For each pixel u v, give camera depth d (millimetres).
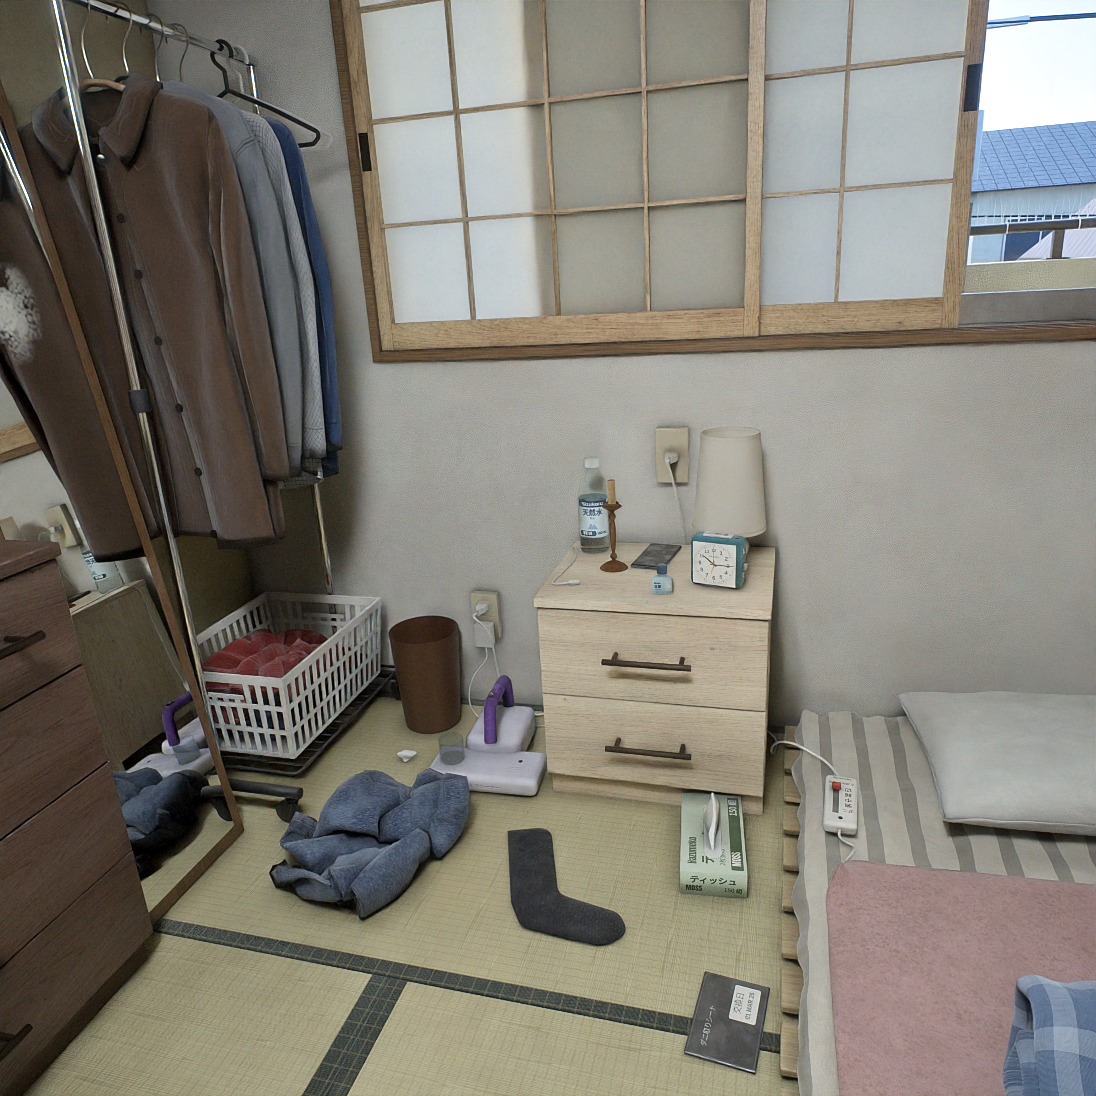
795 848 1512
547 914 1421
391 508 2062
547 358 1832
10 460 1267
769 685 1938
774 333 1719
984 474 1663
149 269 1424
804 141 1612
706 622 1524
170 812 1513
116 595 1437
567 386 1840
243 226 1364
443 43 1704
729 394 1749
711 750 1606
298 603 2125
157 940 1427
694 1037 1181
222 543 1566
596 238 1746
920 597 1777
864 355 1653
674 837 1604
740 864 1449
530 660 2094
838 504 1761
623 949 1348
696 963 1312
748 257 1655
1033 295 1645
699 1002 1237
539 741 1962
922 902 1258
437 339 1890
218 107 1406
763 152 1637
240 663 1837
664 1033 1196
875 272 1651
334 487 2088
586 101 1666
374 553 2118
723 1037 1178
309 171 1843
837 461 1733
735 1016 1210
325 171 1833
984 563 1718
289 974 1339
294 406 1560
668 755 1586
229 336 1415
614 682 1617
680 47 1590
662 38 1594
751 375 1725
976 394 1621
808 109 1593
